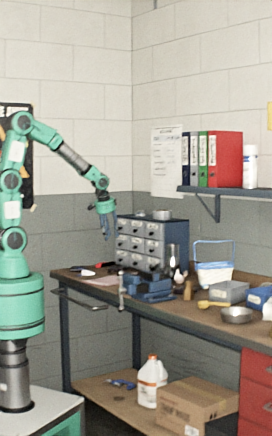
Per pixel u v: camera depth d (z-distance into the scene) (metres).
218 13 2.934
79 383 3.403
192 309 2.446
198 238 3.188
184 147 2.899
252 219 2.842
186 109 3.204
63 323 3.329
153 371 3.041
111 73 3.529
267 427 2.017
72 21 3.341
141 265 3.270
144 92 3.518
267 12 2.656
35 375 3.378
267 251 2.771
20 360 2.703
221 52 2.940
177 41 3.227
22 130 2.649
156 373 3.040
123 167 3.635
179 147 3.265
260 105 2.747
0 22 3.080
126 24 3.564
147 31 3.452
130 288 2.524
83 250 3.512
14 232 2.642
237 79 2.862
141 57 3.520
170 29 3.270
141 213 3.391
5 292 2.547
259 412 2.049
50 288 3.399
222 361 3.081
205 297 2.657
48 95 3.295
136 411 3.006
